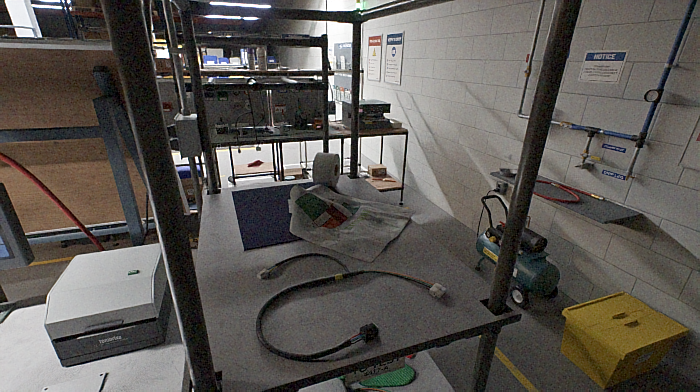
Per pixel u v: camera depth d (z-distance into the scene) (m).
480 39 3.016
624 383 1.838
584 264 2.348
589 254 2.306
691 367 1.856
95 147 1.403
